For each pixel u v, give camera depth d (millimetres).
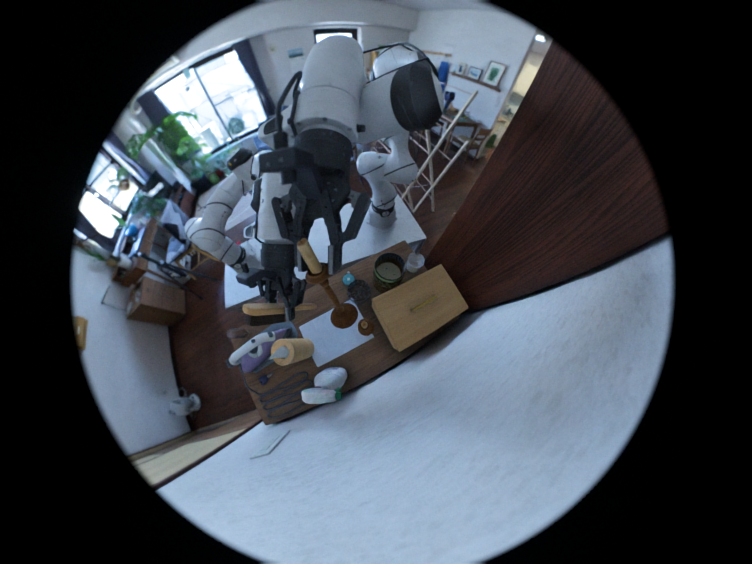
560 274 208
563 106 75
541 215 203
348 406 366
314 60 89
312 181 139
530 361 141
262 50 866
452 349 369
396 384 363
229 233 1671
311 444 225
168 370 917
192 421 851
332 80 103
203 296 1363
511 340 216
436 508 52
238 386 1076
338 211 184
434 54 1341
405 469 104
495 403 126
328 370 449
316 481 120
